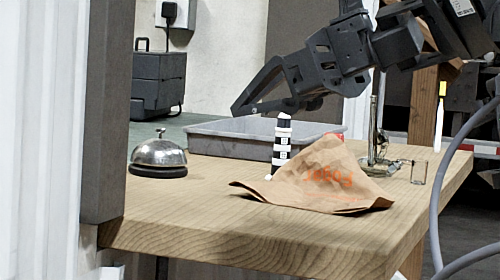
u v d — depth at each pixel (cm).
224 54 231.1
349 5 82.2
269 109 83.0
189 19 228.6
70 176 96.6
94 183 97.6
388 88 636.8
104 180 98.5
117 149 100.8
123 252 111.2
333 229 105.2
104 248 106.5
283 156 136.0
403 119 707.5
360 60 80.9
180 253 102.6
